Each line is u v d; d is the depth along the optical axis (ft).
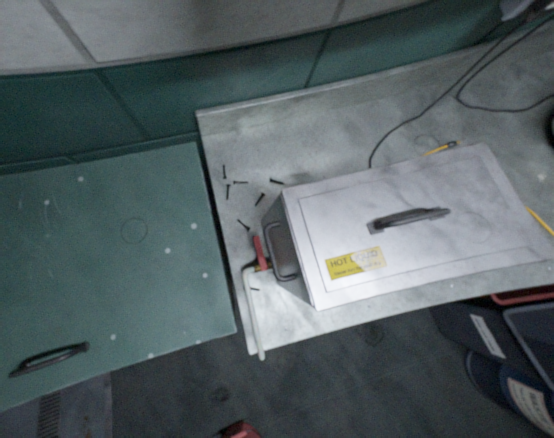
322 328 1.692
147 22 1.098
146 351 1.575
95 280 1.664
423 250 0.982
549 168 2.027
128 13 1.052
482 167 1.073
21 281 1.650
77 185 1.814
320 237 0.979
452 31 1.705
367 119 2.094
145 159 1.882
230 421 4.066
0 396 1.512
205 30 1.190
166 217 1.782
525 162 2.035
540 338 4.067
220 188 1.904
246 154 1.980
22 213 1.753
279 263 1.431
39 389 1.520
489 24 1.768
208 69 1.416
